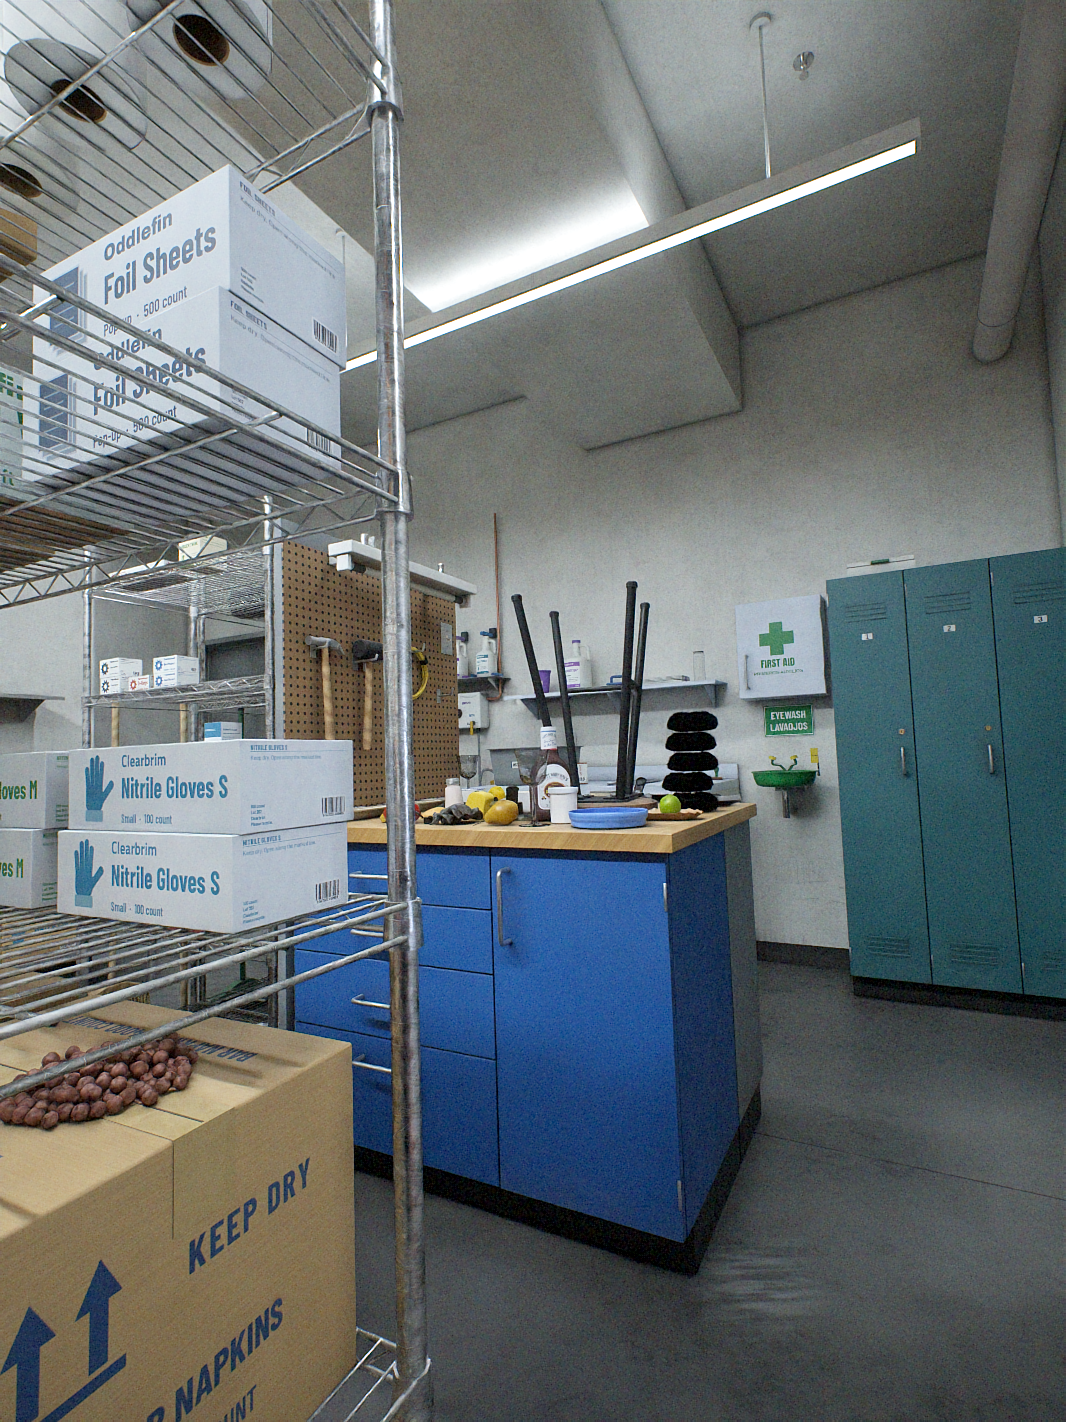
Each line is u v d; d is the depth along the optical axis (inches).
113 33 26.09
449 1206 67.36
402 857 24.14
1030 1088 86.76
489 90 76.25
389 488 24.82
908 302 135.11
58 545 32.26
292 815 22.25
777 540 144.55
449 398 174.15
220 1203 19.34
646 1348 50.64
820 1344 50.54
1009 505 126.06
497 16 68.80
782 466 144.72
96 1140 18.42
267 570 79.57
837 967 135.95
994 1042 100.34
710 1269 58.10
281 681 78.15
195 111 96.59
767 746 143.75
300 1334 21.57
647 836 57.21
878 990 119.35
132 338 22.90
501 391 171.67
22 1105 19.72
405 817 24.27
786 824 141.39
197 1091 20.99
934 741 114.56
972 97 98.58
